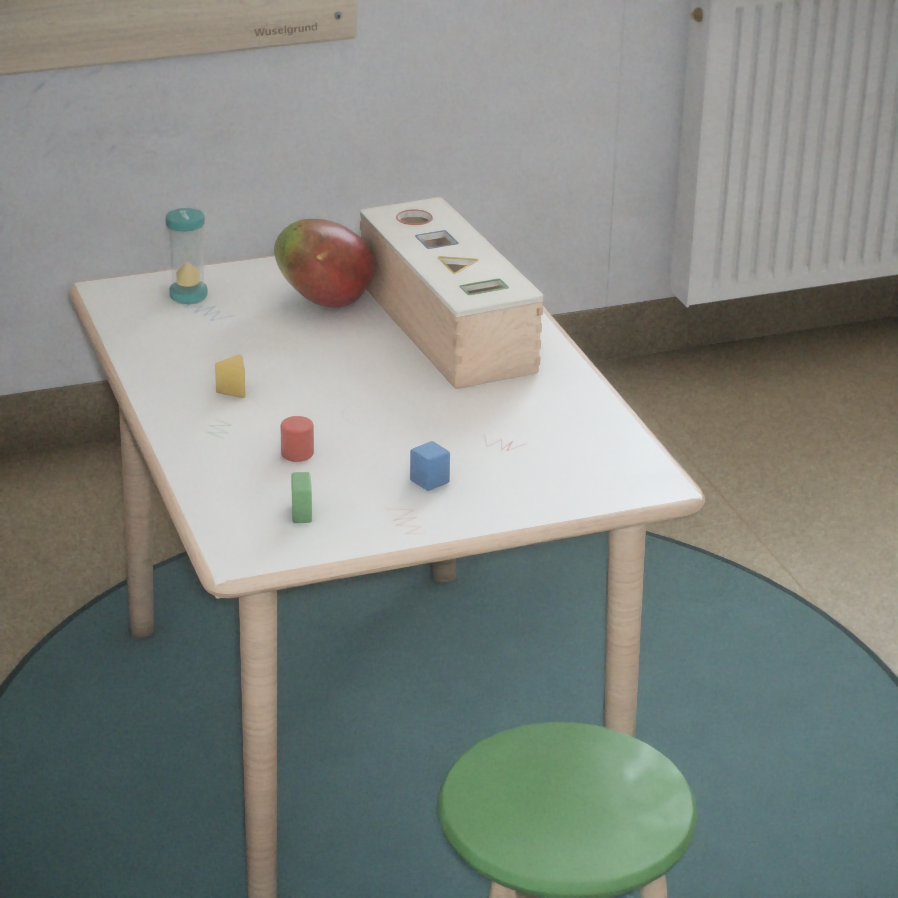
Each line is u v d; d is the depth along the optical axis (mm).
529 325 2599
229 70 3298
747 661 3022
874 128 3630
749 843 2697
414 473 2408
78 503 3351
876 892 2625
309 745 2846
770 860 2671
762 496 3406
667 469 2451
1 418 3444
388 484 2413
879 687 2977
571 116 3532
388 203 3496
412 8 3349
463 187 3528
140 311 2758
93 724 2875
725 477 3453
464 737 2866
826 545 3289
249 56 3298
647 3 3480
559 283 3677
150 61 3249
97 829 2697
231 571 2260
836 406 3655
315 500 2381
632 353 3792
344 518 2351
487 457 2466
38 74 3201
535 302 2586
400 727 2882
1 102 3203
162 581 3164
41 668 2978
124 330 2713
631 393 3680
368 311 2770
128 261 3393
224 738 2855
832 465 3490
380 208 2789
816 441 3555
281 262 2713
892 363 3789
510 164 3537
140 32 3203
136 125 3290
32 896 2592
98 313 2751
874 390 3705
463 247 2694
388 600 3133
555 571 3205
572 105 3523
